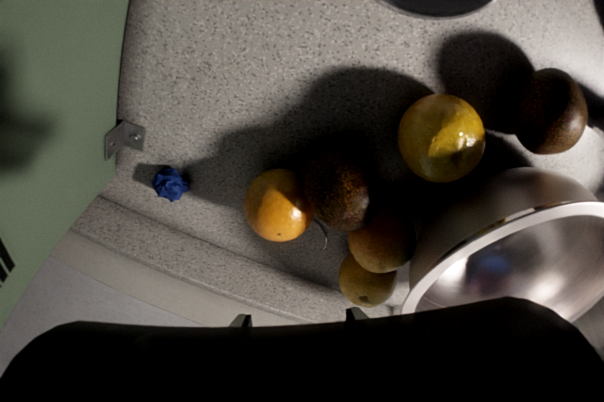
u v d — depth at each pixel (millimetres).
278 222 289
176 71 273
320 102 279
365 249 305
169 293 376
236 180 356
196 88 283
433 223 273
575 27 175
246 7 227
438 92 253
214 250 436
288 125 300
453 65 234
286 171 310
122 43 242
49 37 144
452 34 216
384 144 298
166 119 311
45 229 230
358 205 246
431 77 245
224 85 279
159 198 394
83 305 314
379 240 296
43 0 118
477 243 200
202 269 406
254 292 415
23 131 160
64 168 233
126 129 322
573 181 203
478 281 379
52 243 249
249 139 316
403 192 334
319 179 256
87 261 350
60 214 250
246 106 291
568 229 286
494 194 223
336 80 262
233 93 283
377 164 315
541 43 198
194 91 286
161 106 301
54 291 305
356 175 247
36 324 266
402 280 441
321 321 424
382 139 295
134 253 376
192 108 299
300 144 312
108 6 189
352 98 272
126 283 357
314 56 250
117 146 322
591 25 165
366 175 249
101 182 321
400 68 245
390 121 281
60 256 335
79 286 327
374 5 213
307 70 260
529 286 339
